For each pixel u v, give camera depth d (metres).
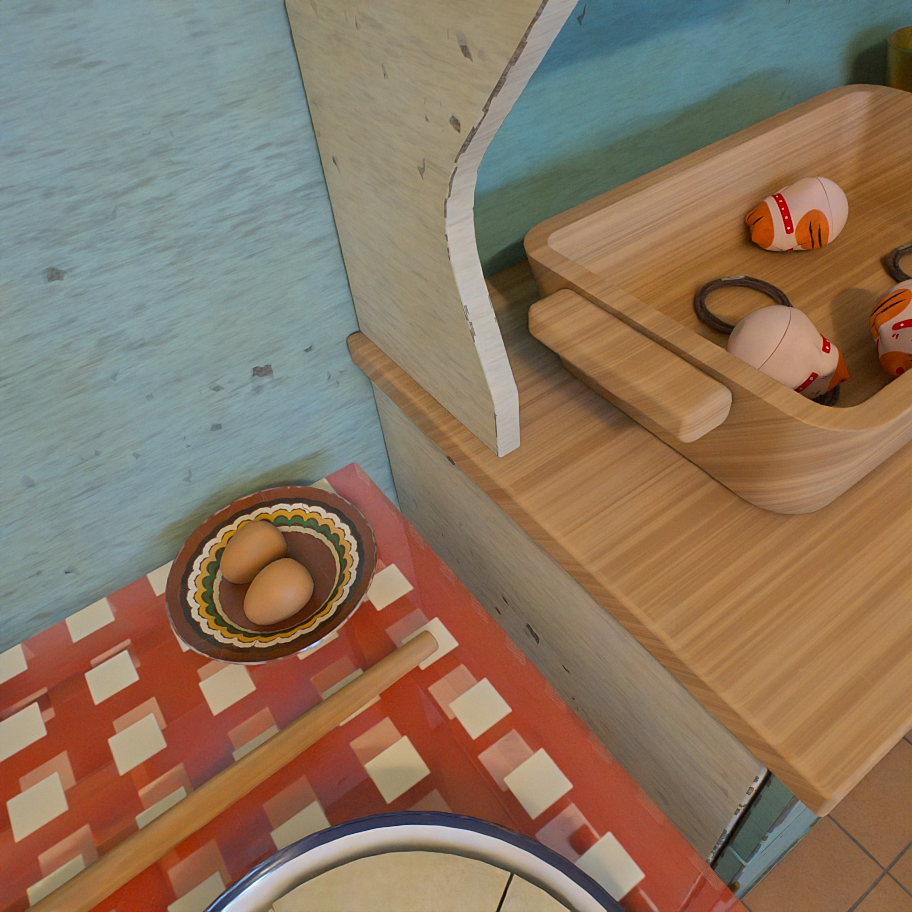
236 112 0.462
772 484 0.415
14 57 0.381
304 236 0.540
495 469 0.492
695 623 0.399
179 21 0.415
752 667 0.379
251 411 0.603
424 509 0.715
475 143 0.353
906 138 0.608
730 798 0.452
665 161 0.711
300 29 0.437
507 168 0.599
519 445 0.505
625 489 0.470
